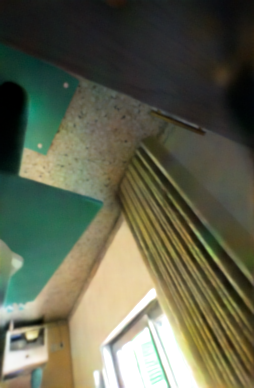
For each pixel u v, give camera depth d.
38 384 2.169
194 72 0.232
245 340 0.578
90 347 2.044
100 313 1.891
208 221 0.724
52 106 0.946
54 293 2.280
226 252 0.673
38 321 2.684
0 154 0.413
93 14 0.170
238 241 0.642
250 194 0.732
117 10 0.173
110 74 0.206
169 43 0.204
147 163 1.119
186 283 0.808
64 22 0.168
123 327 1.542
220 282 0.661
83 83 0.932
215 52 0.224
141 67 0.210
